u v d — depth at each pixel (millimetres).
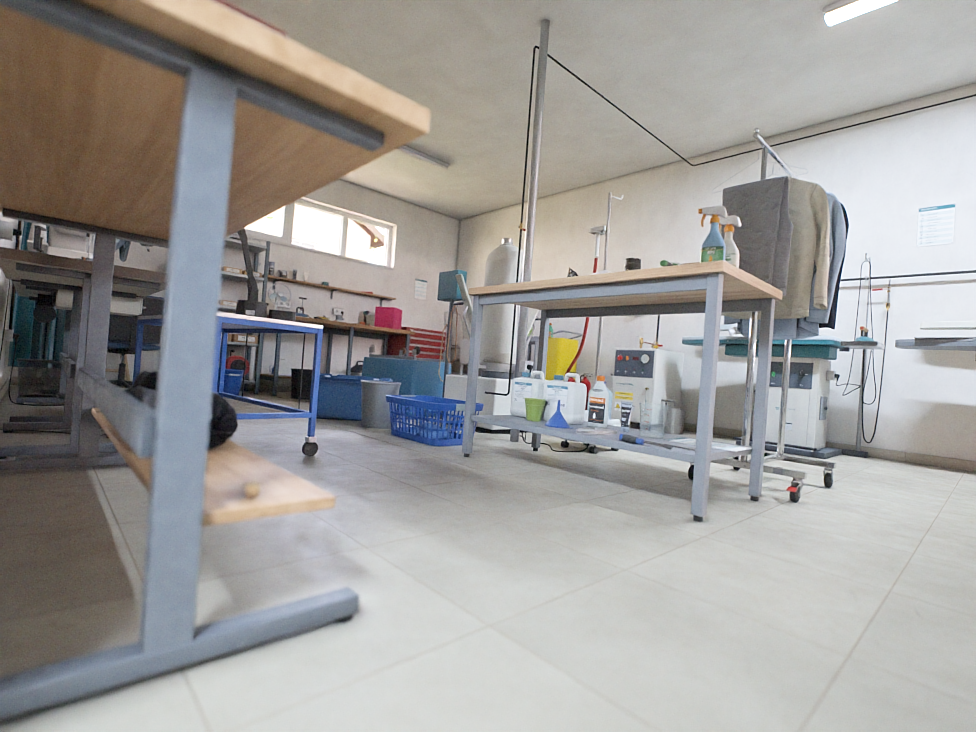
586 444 3314
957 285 3544
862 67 3475
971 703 741
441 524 1427
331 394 3708
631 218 5574
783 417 2577
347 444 2657
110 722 581
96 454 1735
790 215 2257
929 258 3668
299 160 1008
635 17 3180
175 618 671
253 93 712
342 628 832
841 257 2240
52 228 2253
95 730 567
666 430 4551
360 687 684
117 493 1476
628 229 5594
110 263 1738
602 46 3487
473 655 783
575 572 1149
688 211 5085
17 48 677
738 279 1726
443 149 5353
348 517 1426
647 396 4621
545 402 2513
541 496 1844
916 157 3756
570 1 3086
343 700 655
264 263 5856
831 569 1287
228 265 5589
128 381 4430
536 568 1156
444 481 1969
